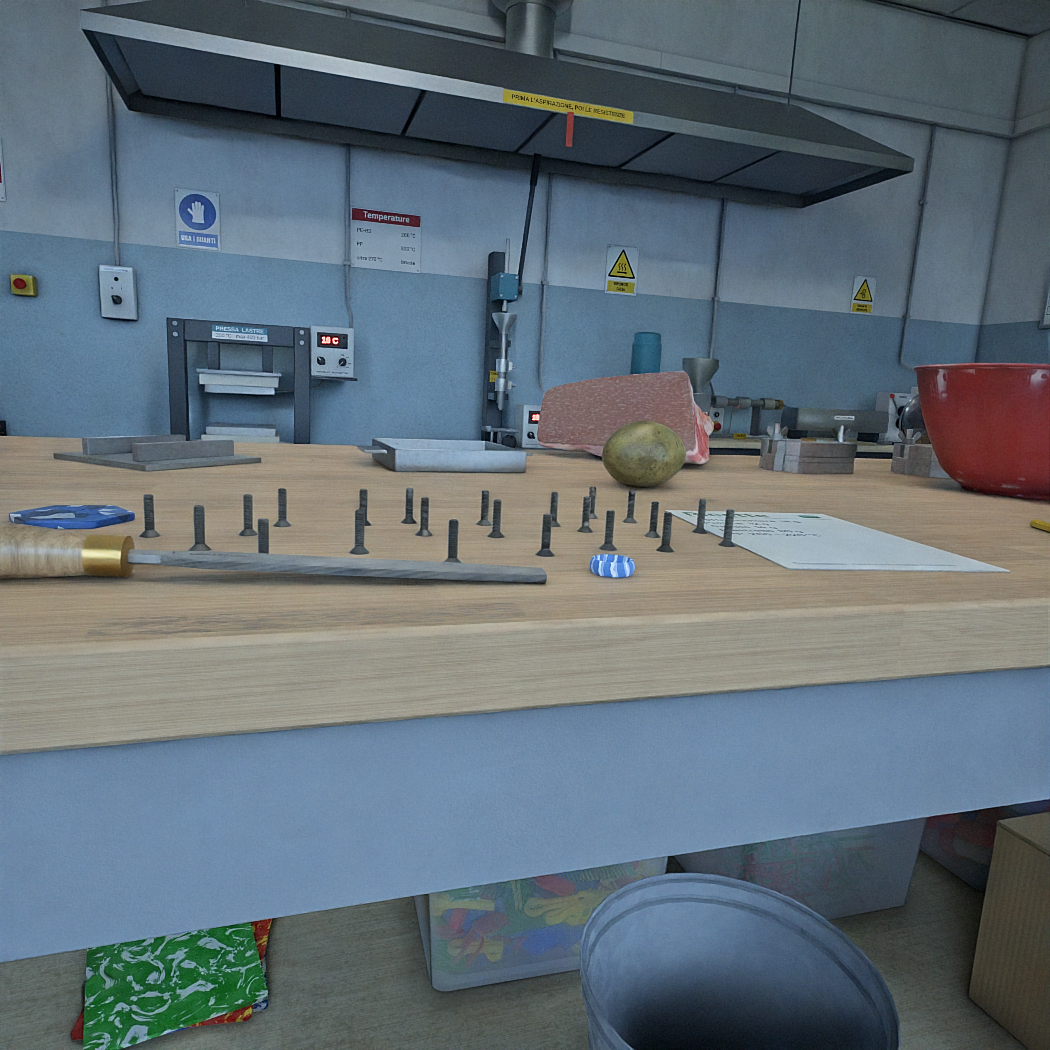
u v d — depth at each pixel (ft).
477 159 10.903
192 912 1.097
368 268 10.930
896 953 3.584
